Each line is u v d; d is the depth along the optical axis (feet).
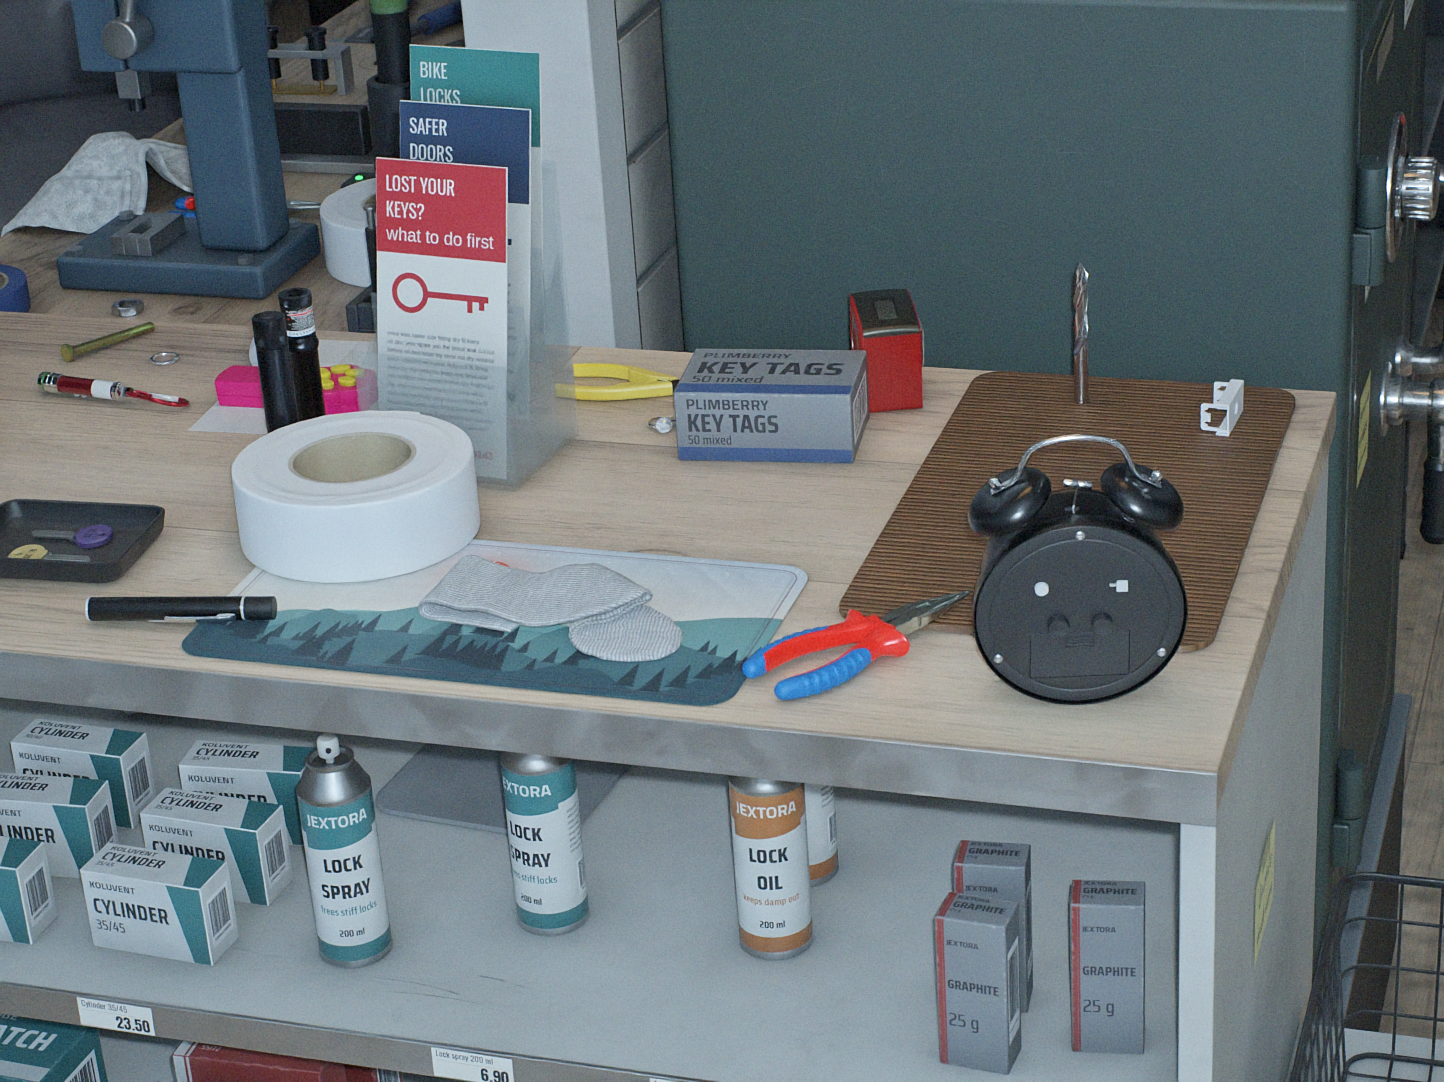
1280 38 6.773
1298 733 6.532
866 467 6.412
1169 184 7.009
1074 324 6.541
